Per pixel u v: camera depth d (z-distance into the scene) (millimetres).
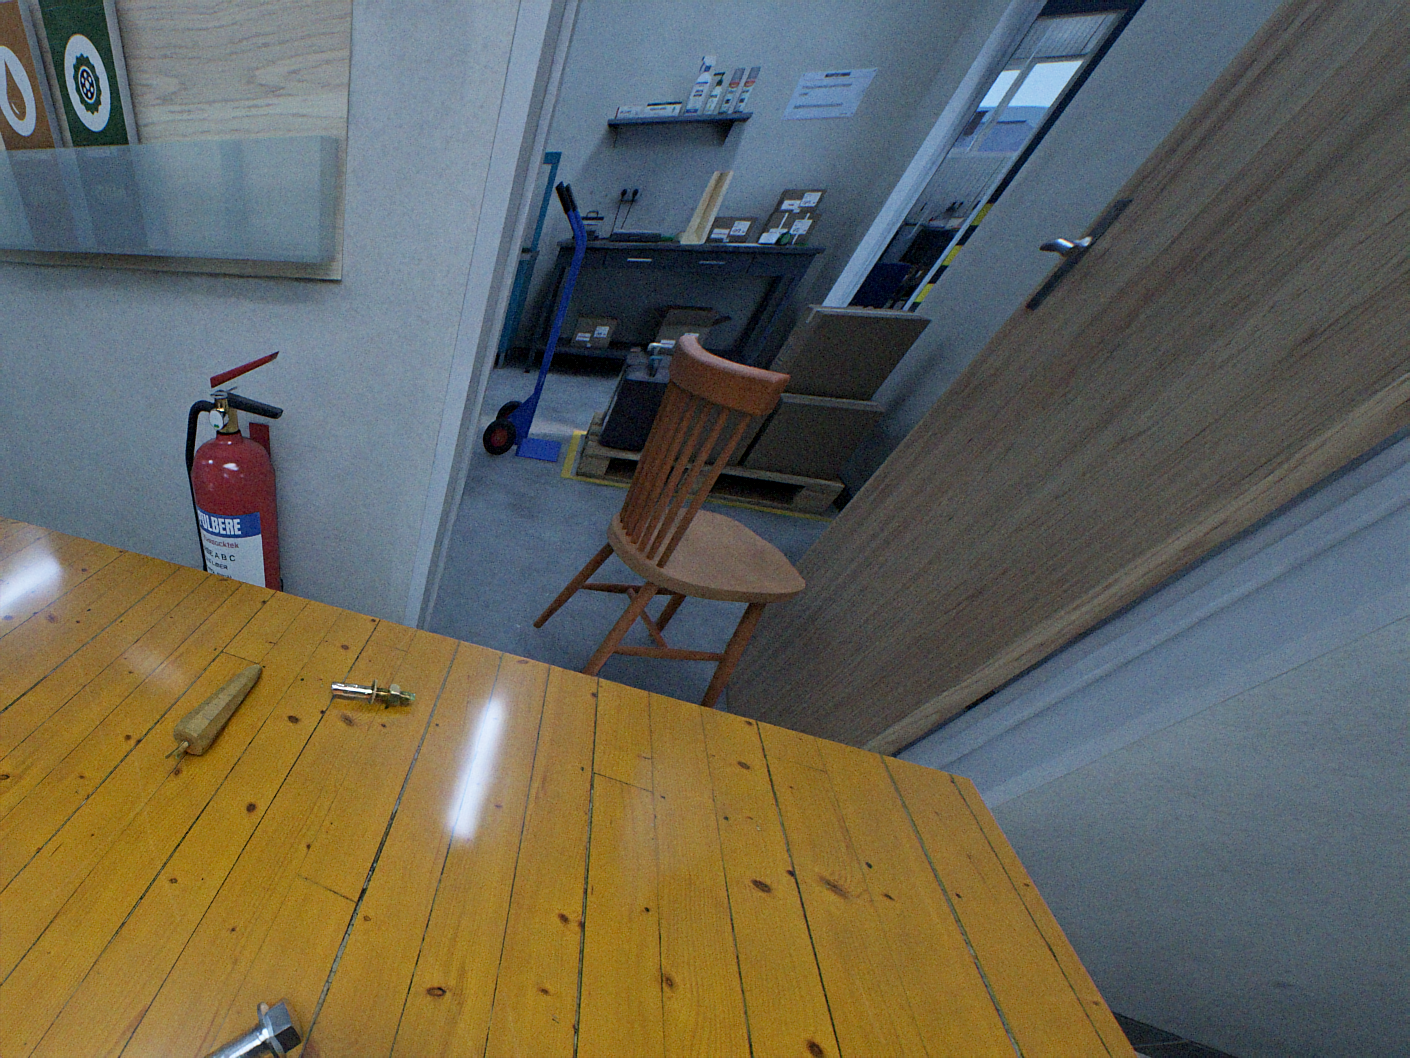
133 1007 274
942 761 761
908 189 3002
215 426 715
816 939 300
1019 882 326
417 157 522
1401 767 502
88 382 909
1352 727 499
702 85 3300
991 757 704
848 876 329
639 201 3861
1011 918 309
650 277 4107
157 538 1114
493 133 488
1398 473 446
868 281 6605
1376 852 554
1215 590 534
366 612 985
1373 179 524
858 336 2104
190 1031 266
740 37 3213
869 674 936
